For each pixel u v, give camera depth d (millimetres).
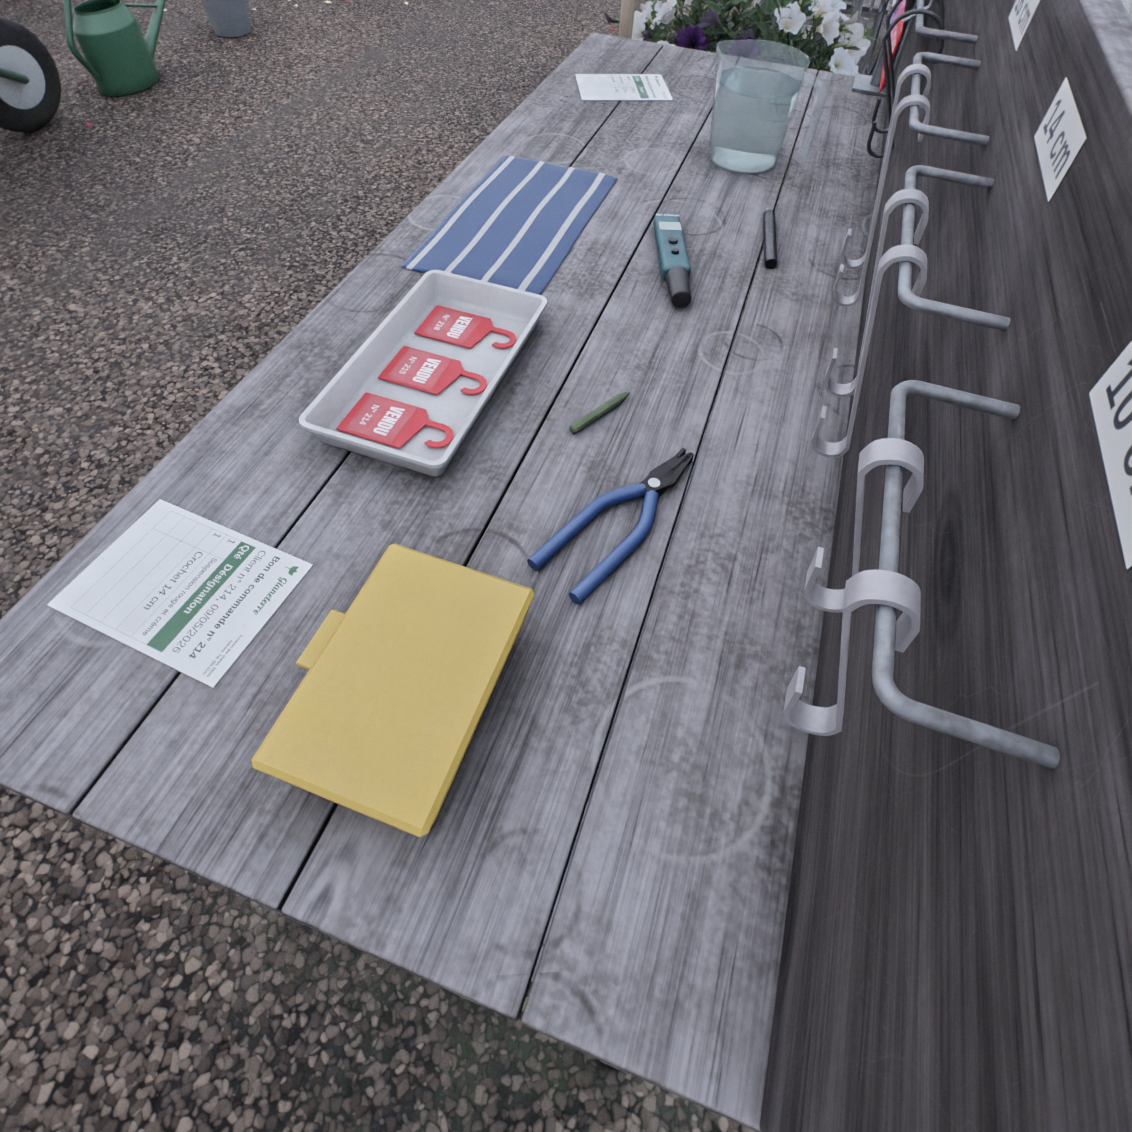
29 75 2596
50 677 461
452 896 389
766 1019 359
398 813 367
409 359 675
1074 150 290
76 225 2281
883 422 500
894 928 250
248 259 2195
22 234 2235
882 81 781
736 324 743
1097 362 222
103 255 2177
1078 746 176
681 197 917
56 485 1583
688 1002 362
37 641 477
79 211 2337
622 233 852
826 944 313
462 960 370
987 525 270
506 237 831
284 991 1004
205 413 1749
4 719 442
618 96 1120
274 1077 944
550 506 572
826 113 1115
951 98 598
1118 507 188
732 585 529
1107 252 237
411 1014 993
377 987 1012
